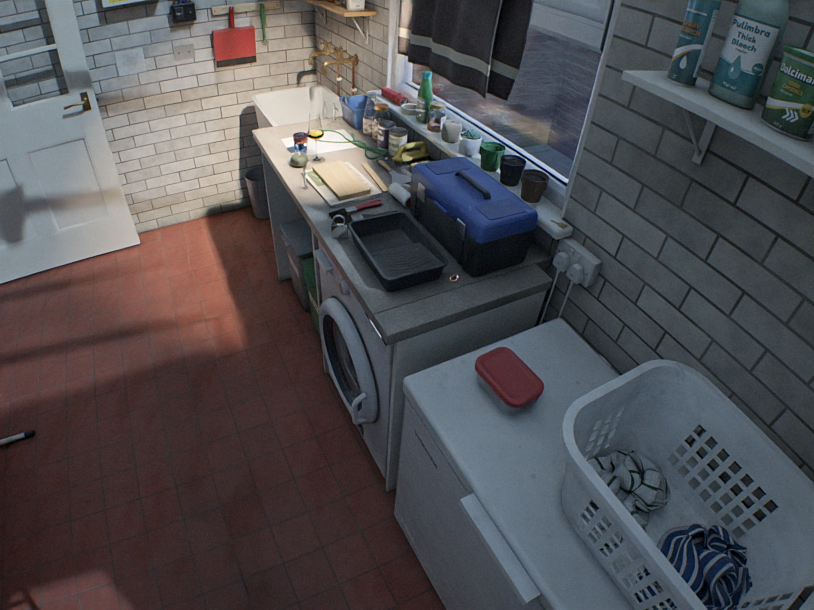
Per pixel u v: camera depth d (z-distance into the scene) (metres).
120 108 2.453
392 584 1.522
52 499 1.617
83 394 2.012
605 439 0.940
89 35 2.123
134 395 2.037
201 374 2.158
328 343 1.859
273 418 2.007
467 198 1.323
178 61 2.454
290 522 1.668
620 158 1.102
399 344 1.207
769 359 0.876
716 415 0.833
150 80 2.443
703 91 0.750
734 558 0.774
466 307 1.249
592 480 0.697
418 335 1.221
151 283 2.621
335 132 2.070
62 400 1.974
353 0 1.901
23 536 1.483
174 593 1.429
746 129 0.619
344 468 1.851
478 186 1.342
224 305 2.516
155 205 2.936
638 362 1.234
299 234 2.326
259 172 3.117
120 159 2.636
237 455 1.860
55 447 1.791
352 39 2.275
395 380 1.304
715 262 0.946
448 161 1.493
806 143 0.611
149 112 2.554
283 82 2.836
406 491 1.424
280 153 1.896
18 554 1.429
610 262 1.234
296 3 2.552
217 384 2.121
